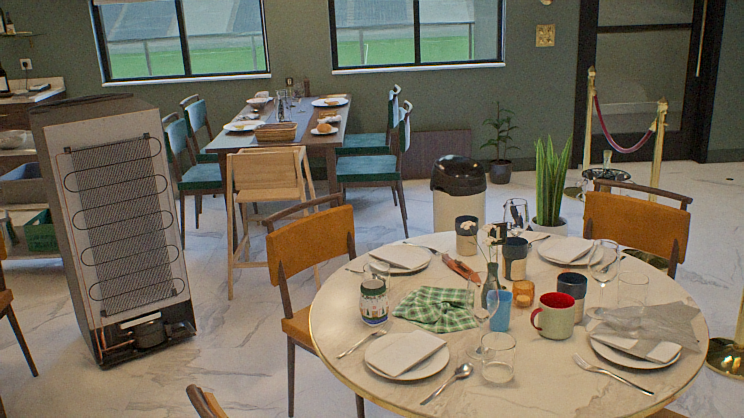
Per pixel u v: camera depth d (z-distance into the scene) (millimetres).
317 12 5006
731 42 5072
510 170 5121
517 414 1371
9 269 4043
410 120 5308
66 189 2614
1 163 4923
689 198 2279
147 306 2953
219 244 4269
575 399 1407
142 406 2660
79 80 5193
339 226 2503
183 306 3218
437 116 5295
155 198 2796
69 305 3543
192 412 2610
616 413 1355
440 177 3476
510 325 1715
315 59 5134
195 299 3545
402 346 1595
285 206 4913
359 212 4712
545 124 5316
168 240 2928
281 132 3719
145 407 2653
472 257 2129
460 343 1645
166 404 2667
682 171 5251
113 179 2713
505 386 1466
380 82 5198
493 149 5393
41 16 5013
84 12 5003
